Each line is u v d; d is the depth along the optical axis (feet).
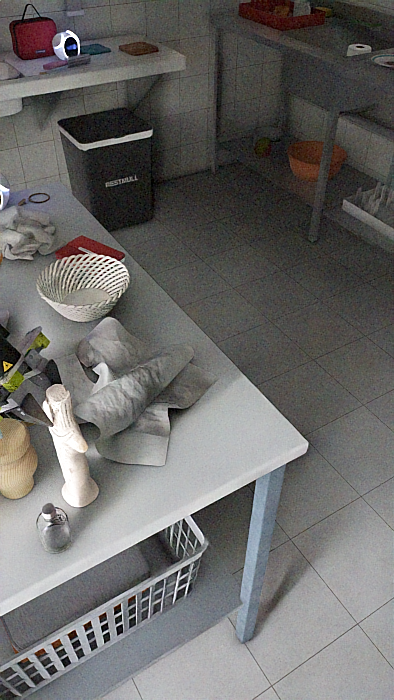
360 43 9.417
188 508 2.796
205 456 3.011
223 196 11.283
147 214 10.406
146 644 4.281
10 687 3.704
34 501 2.796
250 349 7.872
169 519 2.758
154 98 10.579
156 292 4.107
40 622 4.089
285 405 7.092
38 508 2.767
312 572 5.466
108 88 10.004
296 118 12.043
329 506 6.014
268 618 5.138
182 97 10.873
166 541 4.833
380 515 5.939
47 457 2.997
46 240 4.426
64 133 9.396
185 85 10.758
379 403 7.131
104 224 10.037
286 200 11.180
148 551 4.833
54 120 9.832
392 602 5.257
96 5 9.102
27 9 8.621
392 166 10.049
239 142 11.754
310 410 7.033
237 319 8.366
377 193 9.766
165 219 10.572
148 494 2.832
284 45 8.740
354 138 10.841
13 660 3.413
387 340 8.042
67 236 4.679
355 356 7.784
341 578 5.424
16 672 3.615
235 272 9.284
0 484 2.623
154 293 4.097
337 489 6.174
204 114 11.352
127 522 2.715
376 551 5.635
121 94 10.195
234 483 2.903
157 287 4.153
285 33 9.293
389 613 5.181
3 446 2.557
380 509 5.992
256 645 4.964
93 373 3.474
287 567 5.502
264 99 11.909
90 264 4.056
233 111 11.675
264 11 10.406
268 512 3.540
